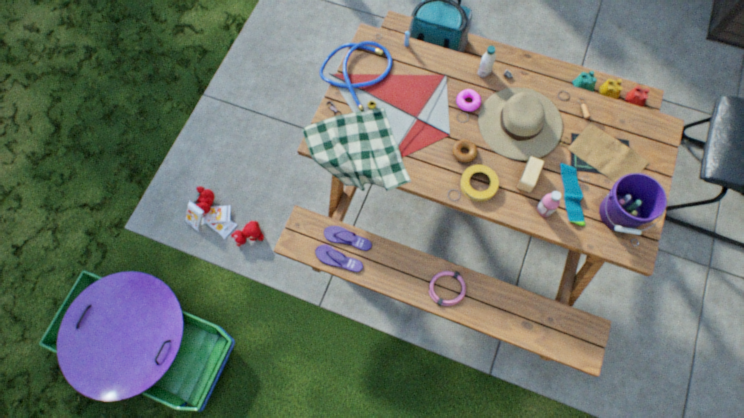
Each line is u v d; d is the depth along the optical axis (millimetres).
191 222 2810
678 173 2863
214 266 2761
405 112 2203
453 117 2193
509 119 2066
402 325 2613
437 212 2828
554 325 2160
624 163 2081
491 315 2184
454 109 2207
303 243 2329
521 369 2516
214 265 2763
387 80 2270
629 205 2010
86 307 2517
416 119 2193
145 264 2778
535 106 2067
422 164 2118
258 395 2515
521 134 2080
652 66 3123
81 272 2633
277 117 3082
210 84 3185
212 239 2816
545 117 2160
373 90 2254
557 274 2680
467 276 2248
